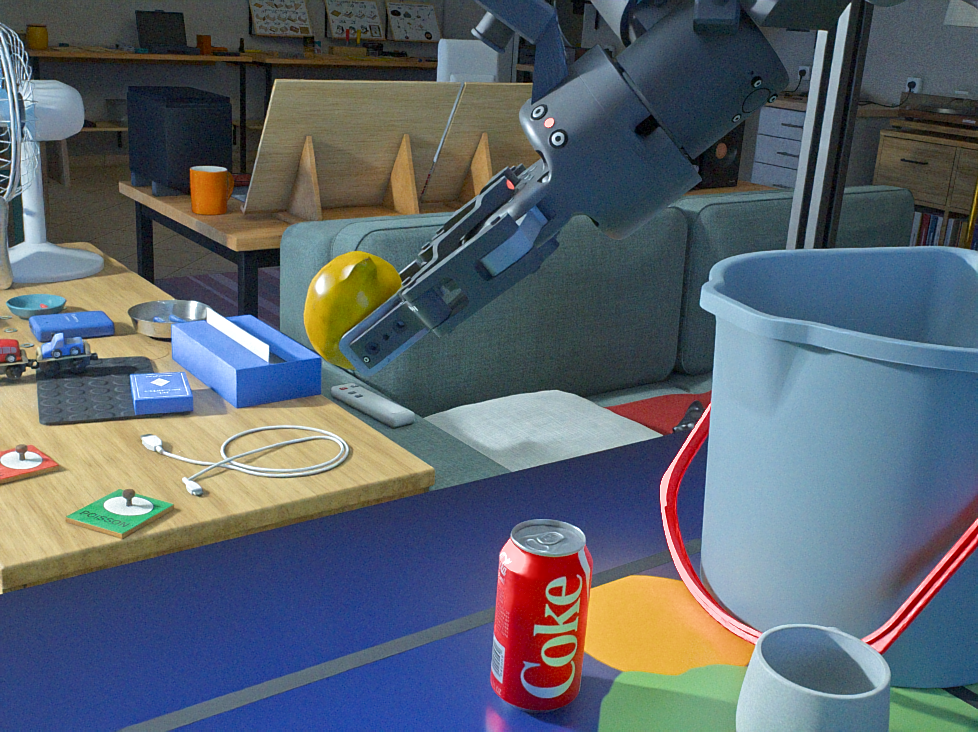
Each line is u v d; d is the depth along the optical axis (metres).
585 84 0.456
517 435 1.828
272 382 1.357
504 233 0.434
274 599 0.857
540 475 1.115
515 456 1.769
